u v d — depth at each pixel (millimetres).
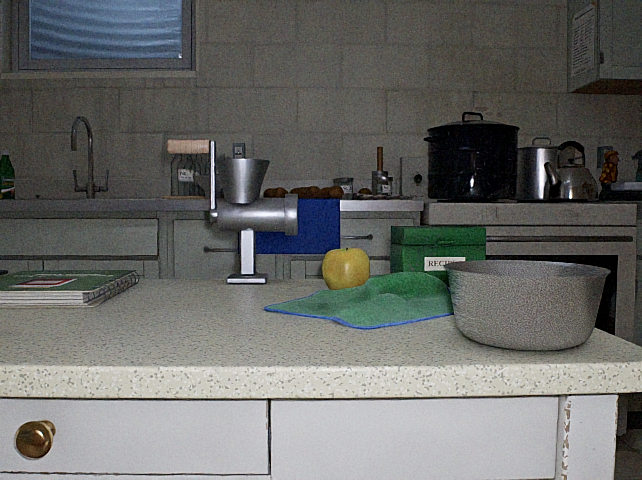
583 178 2121
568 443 535
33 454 503
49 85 2628
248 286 985
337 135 2678
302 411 543
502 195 2046
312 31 2647
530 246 2048
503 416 548
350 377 491
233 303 811
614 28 2385
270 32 2642
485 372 494
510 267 652
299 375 490
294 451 545
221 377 488
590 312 526
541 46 2678
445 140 2074
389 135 2684
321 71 2659
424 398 545
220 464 540
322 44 2654
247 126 2664
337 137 2679
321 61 2656
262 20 2638
